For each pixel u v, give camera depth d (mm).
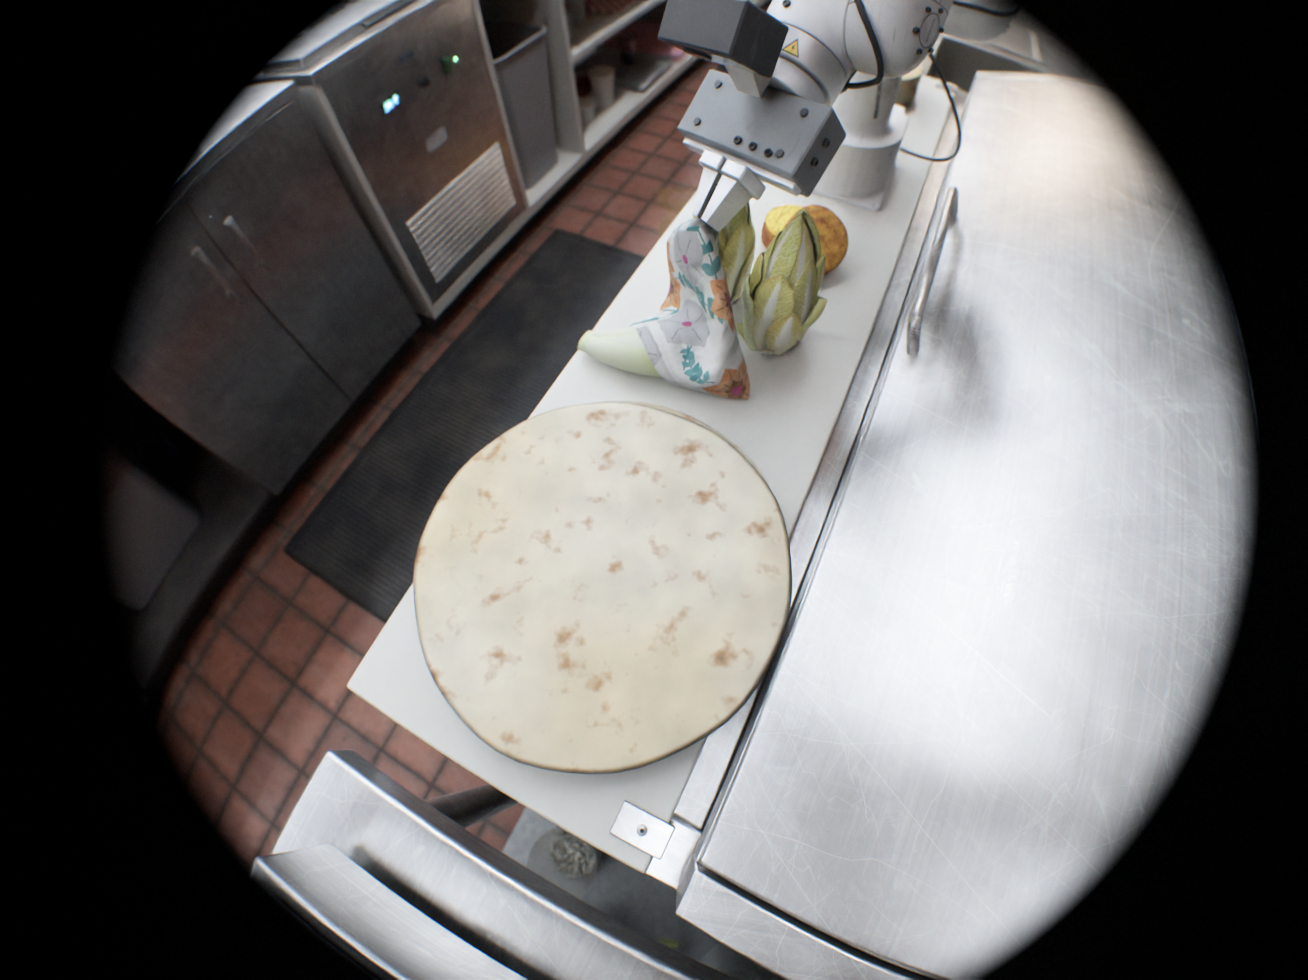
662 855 324
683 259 428
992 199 556
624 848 327
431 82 1192
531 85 1601
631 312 540
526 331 1714
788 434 472
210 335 988
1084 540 326
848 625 351
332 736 1158
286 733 1155
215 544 1246
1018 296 463
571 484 422
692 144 389
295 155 992
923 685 314
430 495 1442
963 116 733
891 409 439
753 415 482
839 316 538
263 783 1097
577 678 354
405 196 1323
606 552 396
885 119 555
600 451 436
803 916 264
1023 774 267
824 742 314
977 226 537
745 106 349
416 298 1572
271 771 1111
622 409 455
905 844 268
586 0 1786
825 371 505
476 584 384
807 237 403
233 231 940
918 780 285
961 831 262
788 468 456
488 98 1423
